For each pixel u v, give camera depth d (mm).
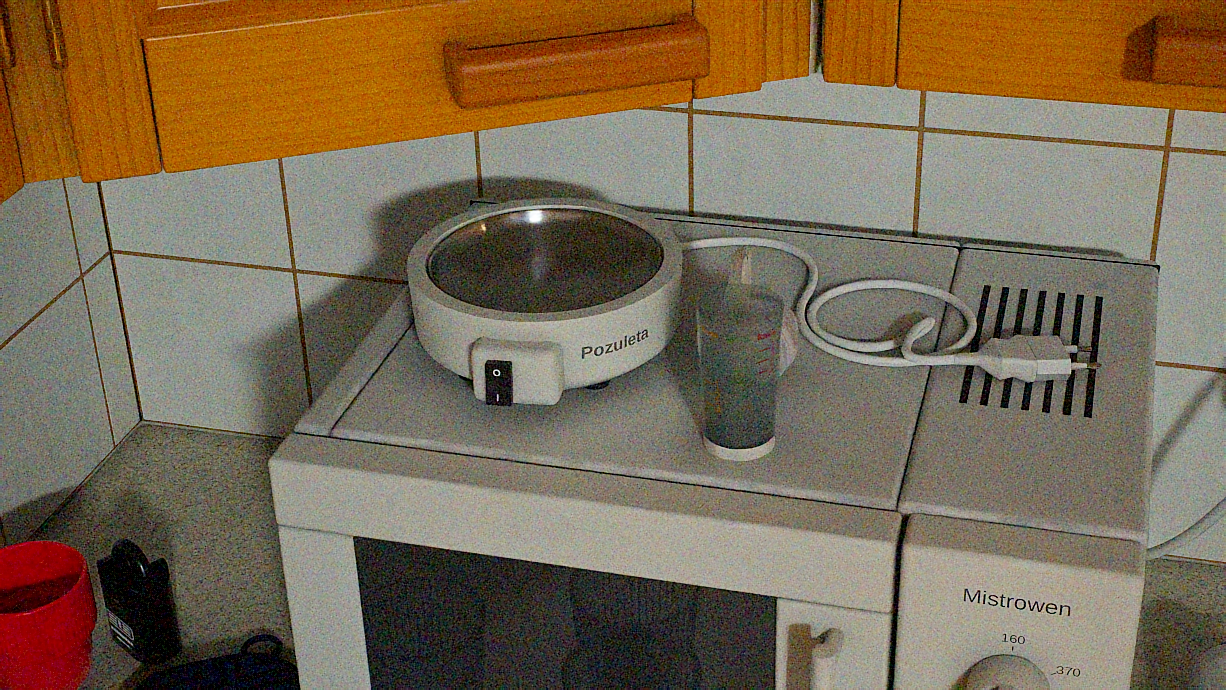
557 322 963
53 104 765
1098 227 1184
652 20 805
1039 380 1003
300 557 986
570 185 1274
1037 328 1055
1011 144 1173
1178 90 801
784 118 1207
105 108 754
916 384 1005
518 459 955
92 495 1395
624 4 797
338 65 773
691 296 1102
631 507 912
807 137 1209
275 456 962
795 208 1236
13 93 759
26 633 1128
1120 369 1013
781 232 1176
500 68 761
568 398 1002
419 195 1312
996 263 1129
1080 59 806
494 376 962
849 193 1220
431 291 996
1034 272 1117
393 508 952
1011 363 998
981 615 884
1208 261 1175
